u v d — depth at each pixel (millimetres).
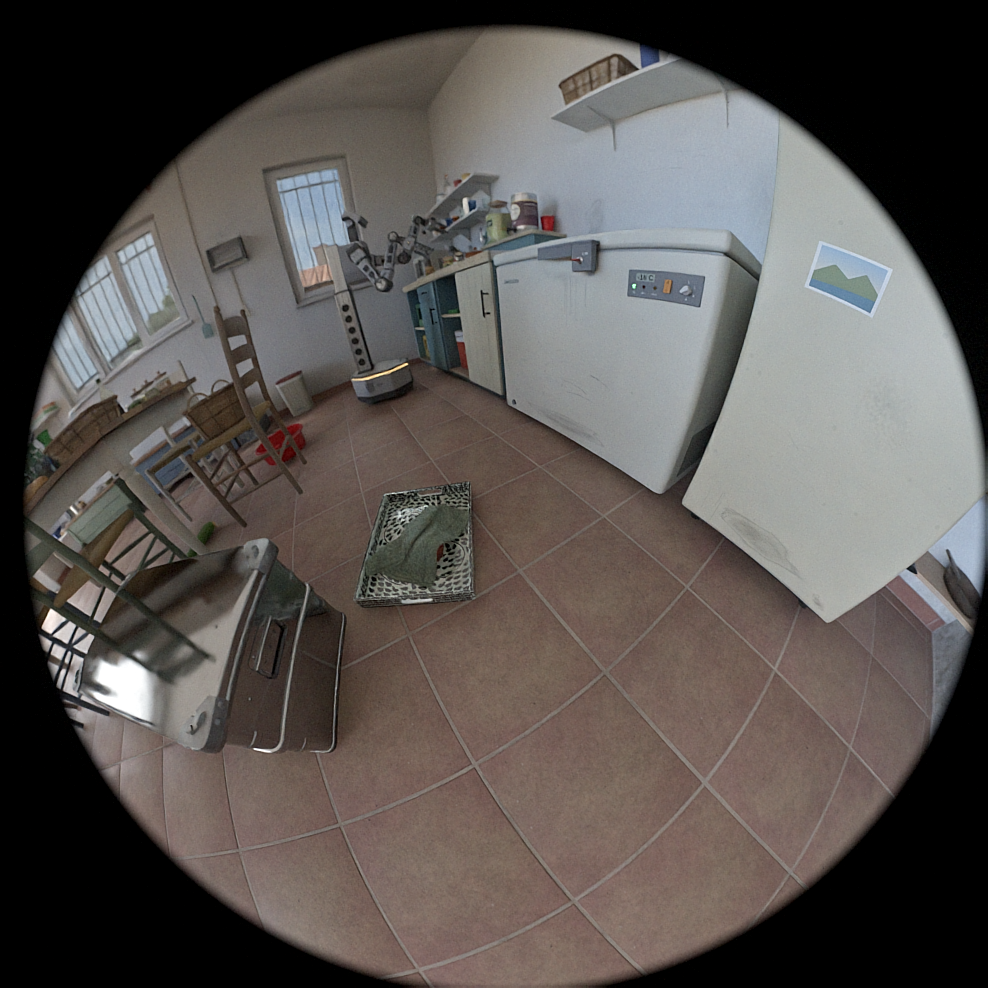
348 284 1309
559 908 172
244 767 317
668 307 510
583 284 676
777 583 589
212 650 250
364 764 388
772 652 456
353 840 260
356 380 1716
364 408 1860
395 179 1319
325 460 1325
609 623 607
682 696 449
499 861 254
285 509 1040
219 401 699
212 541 920
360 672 546
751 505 527
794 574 456
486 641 605
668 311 516
